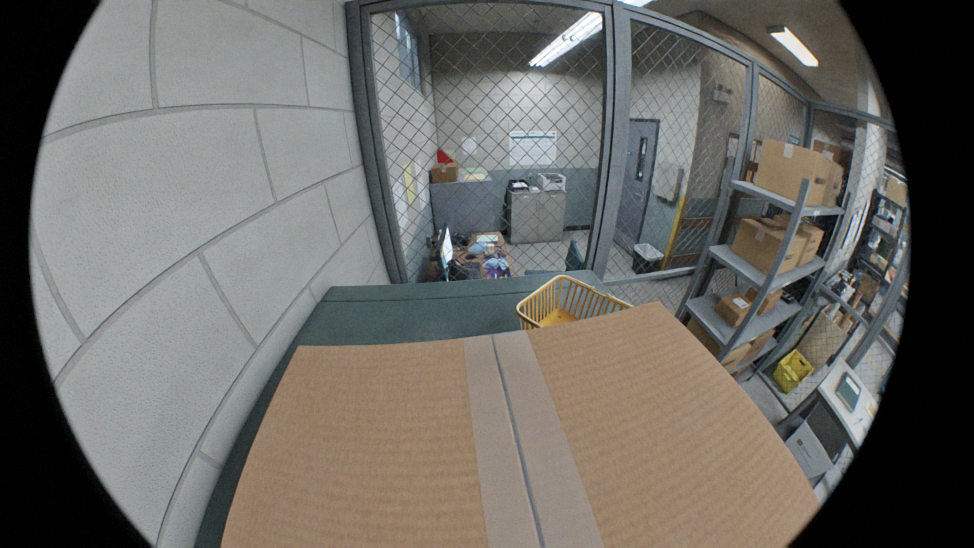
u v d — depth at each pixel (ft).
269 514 0.178
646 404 0.348
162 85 0.438
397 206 4.270
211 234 0.820
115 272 0.328
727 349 2.729
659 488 0.208
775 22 2.420
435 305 1.639
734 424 0.242
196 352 0.644
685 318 4.542
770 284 2.047
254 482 0.218
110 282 0.303
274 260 1.284
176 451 0.359
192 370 0.597
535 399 0.405
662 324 0.518
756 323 2.933
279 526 0.166
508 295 1.691
